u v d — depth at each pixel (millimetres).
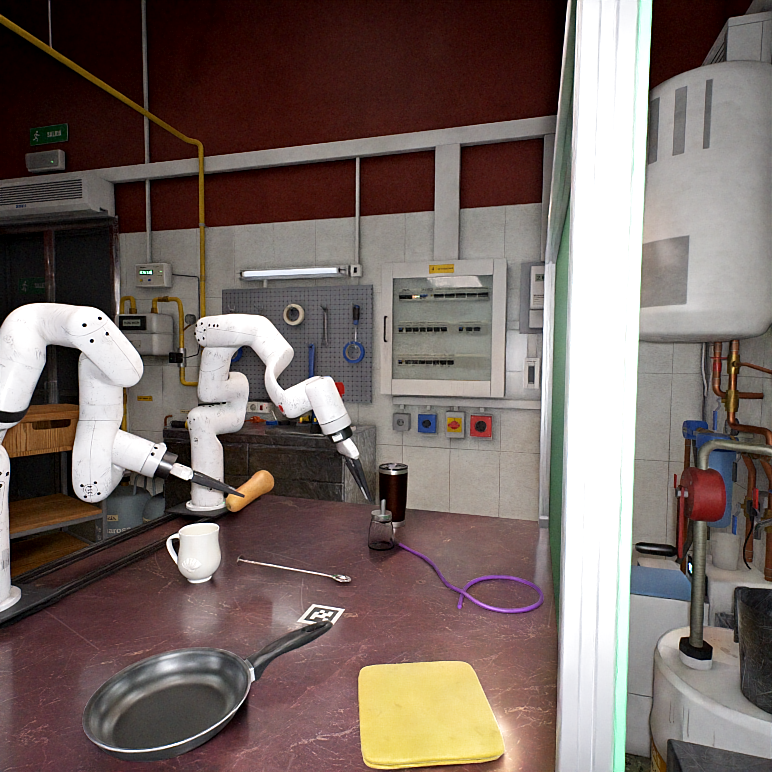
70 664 788
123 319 2816
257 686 737
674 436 2242
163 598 1004
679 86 1458
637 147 269
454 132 2404
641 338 1661
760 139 1398
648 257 1539
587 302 279
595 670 288
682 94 1450
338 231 2633
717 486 1072
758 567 1660
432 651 829
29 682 745
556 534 1004
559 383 1029
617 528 280
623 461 278
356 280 2619
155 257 2955
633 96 268
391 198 2553
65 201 2874
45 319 968
